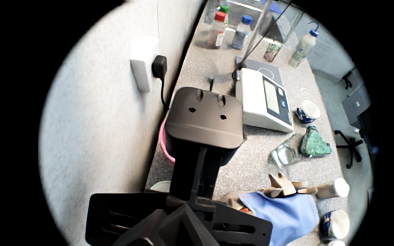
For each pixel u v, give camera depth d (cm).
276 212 26.7
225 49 62.7
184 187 9.3
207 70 54.7
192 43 60.6
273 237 24.7
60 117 13.3
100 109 20.2
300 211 26.5
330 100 214.7
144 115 39.5
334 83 237.2
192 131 8.3
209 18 72.1
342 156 171.4
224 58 59.7
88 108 17.6
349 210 142.3
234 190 38.1
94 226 10.1
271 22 97.1
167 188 34.6
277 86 51.2
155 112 49.3
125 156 32.2
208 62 56.8
